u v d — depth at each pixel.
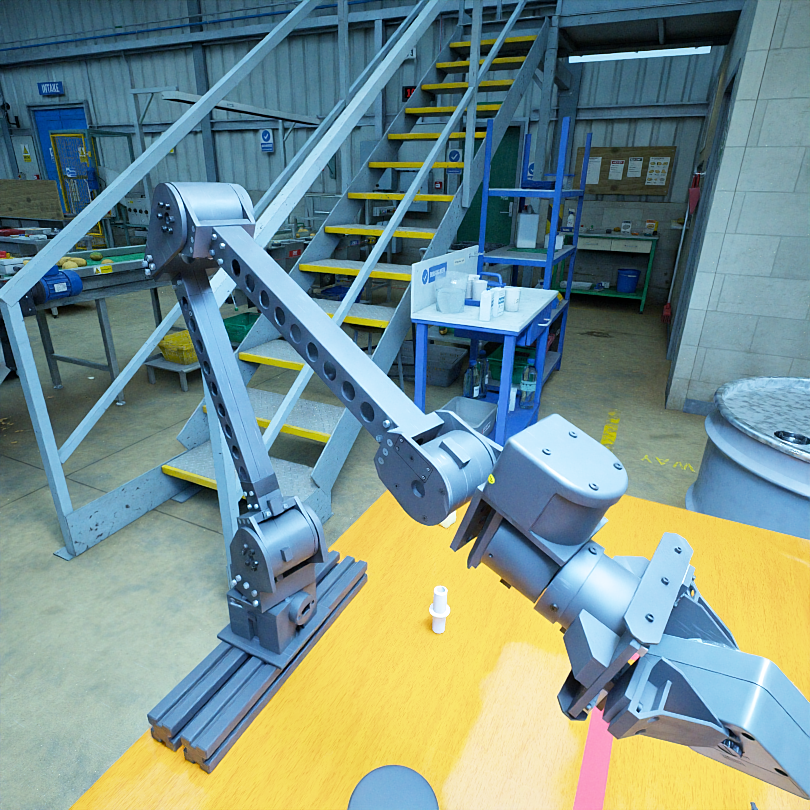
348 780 0.585
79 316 5.548
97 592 1.864
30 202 6.505
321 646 0.753
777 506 1.142
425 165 2.491
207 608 1.804
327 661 0.729
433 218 7.410
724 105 3.770
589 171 6.376
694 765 0.606
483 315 2.083
